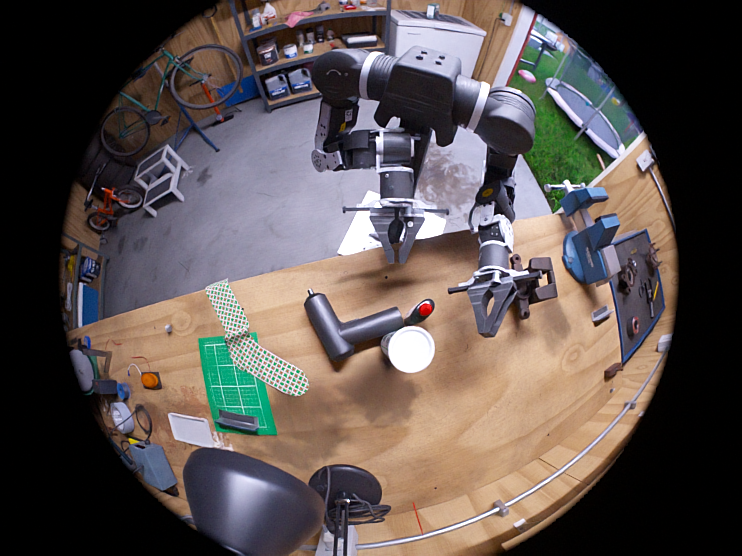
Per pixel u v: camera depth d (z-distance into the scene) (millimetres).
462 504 350
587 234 456
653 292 559
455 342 490
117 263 1490
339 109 393
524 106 269
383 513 370
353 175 1639
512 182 451
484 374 470
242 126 1832
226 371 467
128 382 437
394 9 1253
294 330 498
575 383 448
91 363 386
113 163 1323
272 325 500
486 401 453
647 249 617
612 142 1644
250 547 64
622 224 835
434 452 425
